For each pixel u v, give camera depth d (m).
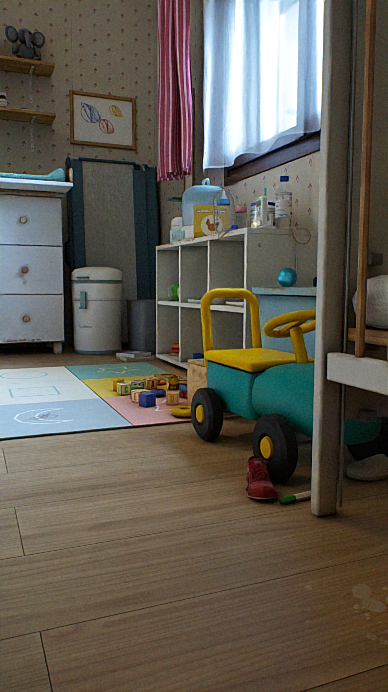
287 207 2.057
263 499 1.012
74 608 0.668
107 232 3.474
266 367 1.259
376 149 0.902
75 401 1.819
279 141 2.222
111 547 0.824
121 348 3.243
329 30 0.848
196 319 2.549
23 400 1.832
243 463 1.217
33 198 2.967
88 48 3.452
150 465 1.201
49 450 1.307
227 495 1.031
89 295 3.066
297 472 1.159
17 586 0.716
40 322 3.047
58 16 3.367
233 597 0.693
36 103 3.372
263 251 1.910
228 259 2.221
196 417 1.412
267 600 0.686
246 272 1.894
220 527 0.894
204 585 0.720
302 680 0.547
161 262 2.799
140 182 3.546
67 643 0.602
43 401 1.817
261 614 0.657
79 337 3.127
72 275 3.123
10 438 1.394
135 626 0.633
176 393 1.764
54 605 0.674
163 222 3.627
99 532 0.874
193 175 3.101
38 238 2.998
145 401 1.730
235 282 2.243
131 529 0.885
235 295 1.516
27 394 1.932
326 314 0.894
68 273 3.549
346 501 1.003
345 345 0.897
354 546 0.830
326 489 0.930
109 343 3.131
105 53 3.494
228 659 0.577
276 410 1.158
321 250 0.889
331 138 0.864
